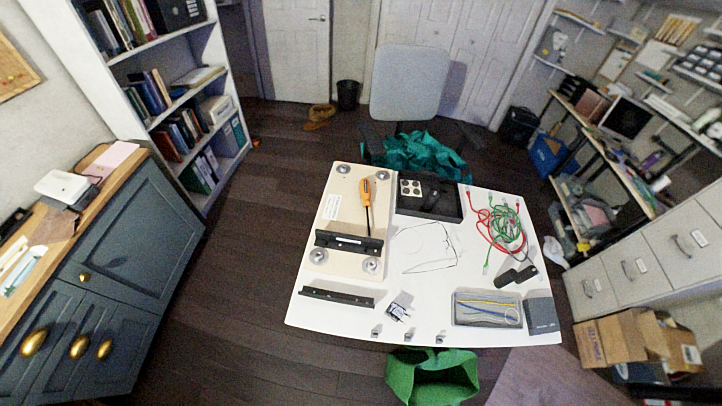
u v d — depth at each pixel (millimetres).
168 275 890
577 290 1103
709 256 427
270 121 2090
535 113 2068
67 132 550
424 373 909
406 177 731
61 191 431
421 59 921
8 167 365
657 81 877
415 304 481
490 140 2251
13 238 362
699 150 697
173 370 765
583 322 964
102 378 479
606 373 827
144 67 826
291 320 436
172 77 1037
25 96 375
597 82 1500
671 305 707
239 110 1503
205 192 1340
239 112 1518
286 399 790
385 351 975
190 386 740
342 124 2122
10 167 371
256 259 1214
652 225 688
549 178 1678
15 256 332
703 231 460
